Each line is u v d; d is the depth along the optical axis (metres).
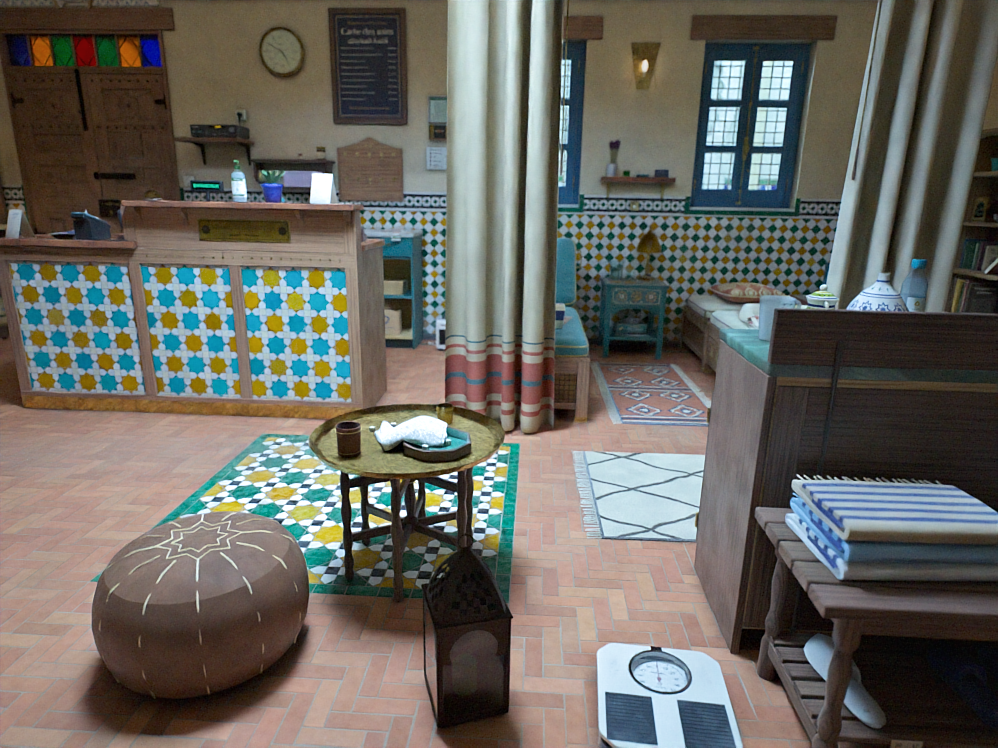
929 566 1.249
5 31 4.953
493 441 1.990
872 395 1.493
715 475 1.901
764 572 1.633
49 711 1.486
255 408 3.450
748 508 1.608
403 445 1.860
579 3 4.664
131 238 3.243
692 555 2.186
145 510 2.430
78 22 4.893
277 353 3.371
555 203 3.097
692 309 4.905
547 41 2.783
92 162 5.186
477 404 3.238
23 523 2.317
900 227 2.929
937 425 1.504
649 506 2.516
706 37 4.660
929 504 1.320
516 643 1.739
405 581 2.009
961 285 4.417
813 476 1.557
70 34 4.962
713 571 1.889
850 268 3.113
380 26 4.776
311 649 1.701
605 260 5.149
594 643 1.744
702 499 2.035
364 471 1.709
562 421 3.478
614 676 1.537
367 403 3.511
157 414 3.476
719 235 5.042
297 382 3.408
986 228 4.451
